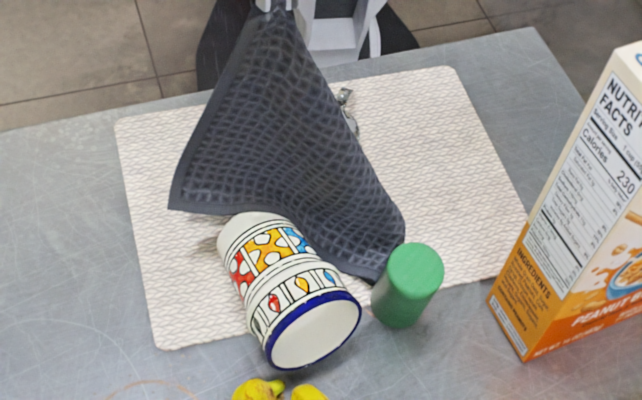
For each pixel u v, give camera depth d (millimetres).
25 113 1699
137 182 746
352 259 709
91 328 667
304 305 593
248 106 598
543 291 610
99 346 659
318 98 576
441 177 775
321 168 632
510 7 1995
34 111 1704
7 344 655
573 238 552
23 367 645
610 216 507
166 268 698
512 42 892
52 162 756
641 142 460
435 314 698
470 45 884
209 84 1556
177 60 1815
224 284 694
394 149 790
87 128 782
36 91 1735
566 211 550
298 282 608
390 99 826
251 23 521
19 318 668
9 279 687
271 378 654
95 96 1739
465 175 779
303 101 579
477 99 840
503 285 666
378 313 676
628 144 471
